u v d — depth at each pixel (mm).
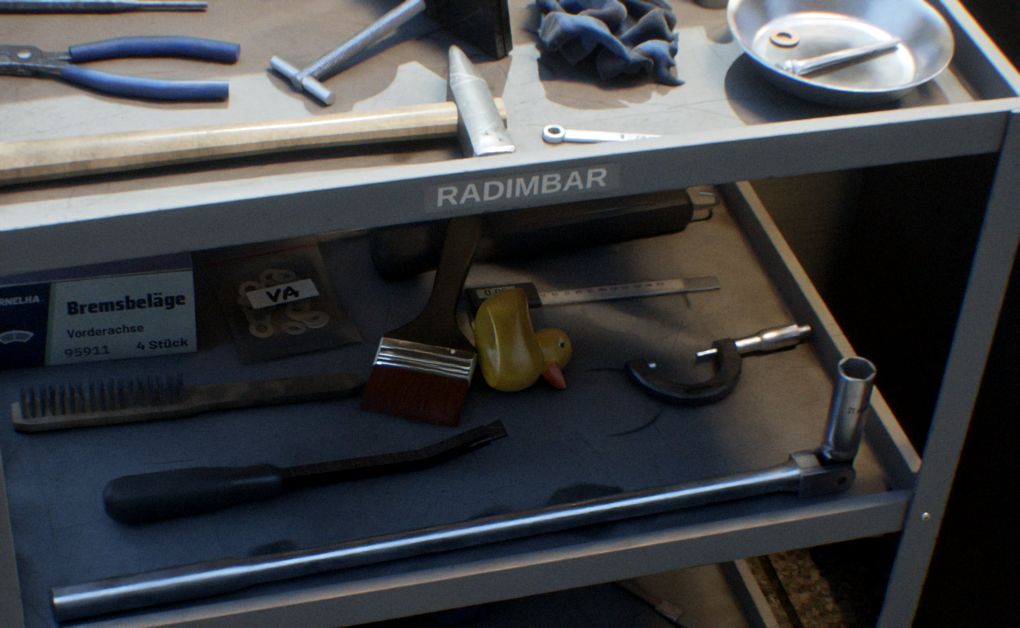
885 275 1909
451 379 1635
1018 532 1728
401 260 1727
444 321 1670
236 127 1263
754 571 2182
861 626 2126
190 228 1200
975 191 1715
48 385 1632
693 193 1853
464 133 1268
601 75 1345
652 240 1800
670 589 1971
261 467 1537
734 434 1622
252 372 1653
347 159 1280
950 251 1776
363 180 1212
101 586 1445
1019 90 1317
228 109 1315
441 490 1564
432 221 1807
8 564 1333
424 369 1639
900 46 1386
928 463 1504
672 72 1368
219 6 1406
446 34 1390
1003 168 1328
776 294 1752
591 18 1336
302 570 1479
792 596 2154
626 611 1948
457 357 1647
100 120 1301
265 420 1612
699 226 1818
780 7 1401
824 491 1574
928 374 1853
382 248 1728
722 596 1967
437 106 1286
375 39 1352
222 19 1394
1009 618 1765
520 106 1330
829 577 2175
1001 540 1760
